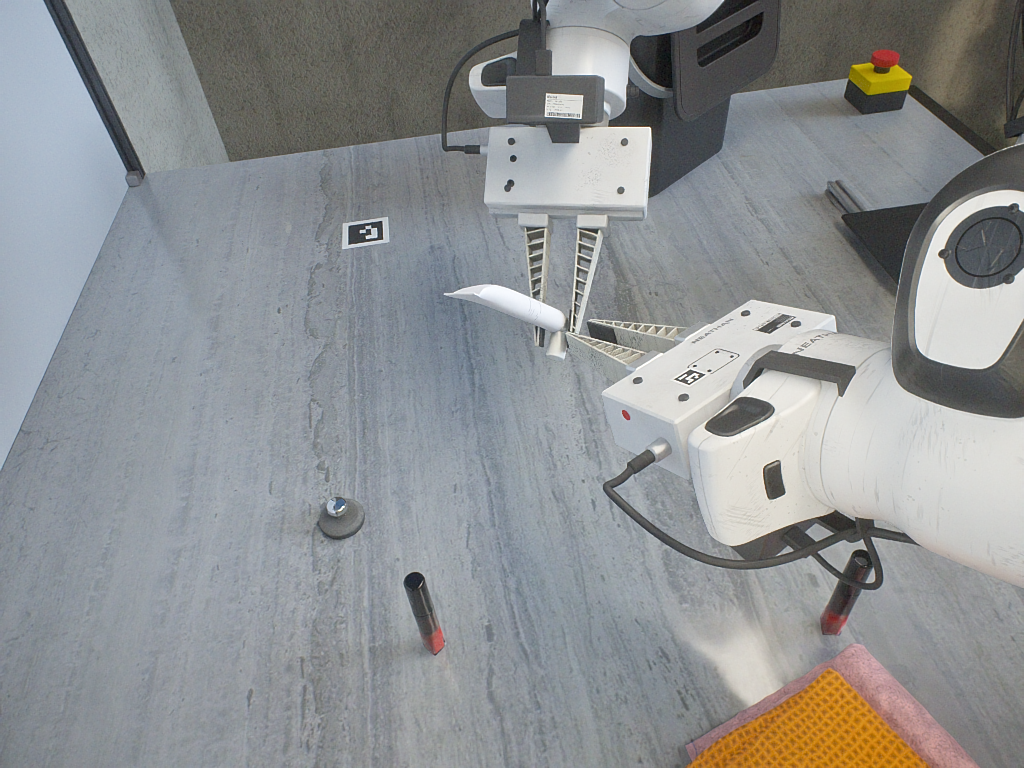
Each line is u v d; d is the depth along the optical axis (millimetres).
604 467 731
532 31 587
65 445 808
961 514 295
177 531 716
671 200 1060
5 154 882
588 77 512
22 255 886
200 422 817
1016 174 283
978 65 2322
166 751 570
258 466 766
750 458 353
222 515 725
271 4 1994
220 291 987
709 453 349
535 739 556
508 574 656
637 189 595
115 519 732
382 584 658
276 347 897
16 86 927
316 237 1062
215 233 1090
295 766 555
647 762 539
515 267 975
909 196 1022
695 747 529
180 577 679
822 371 348
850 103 1225
